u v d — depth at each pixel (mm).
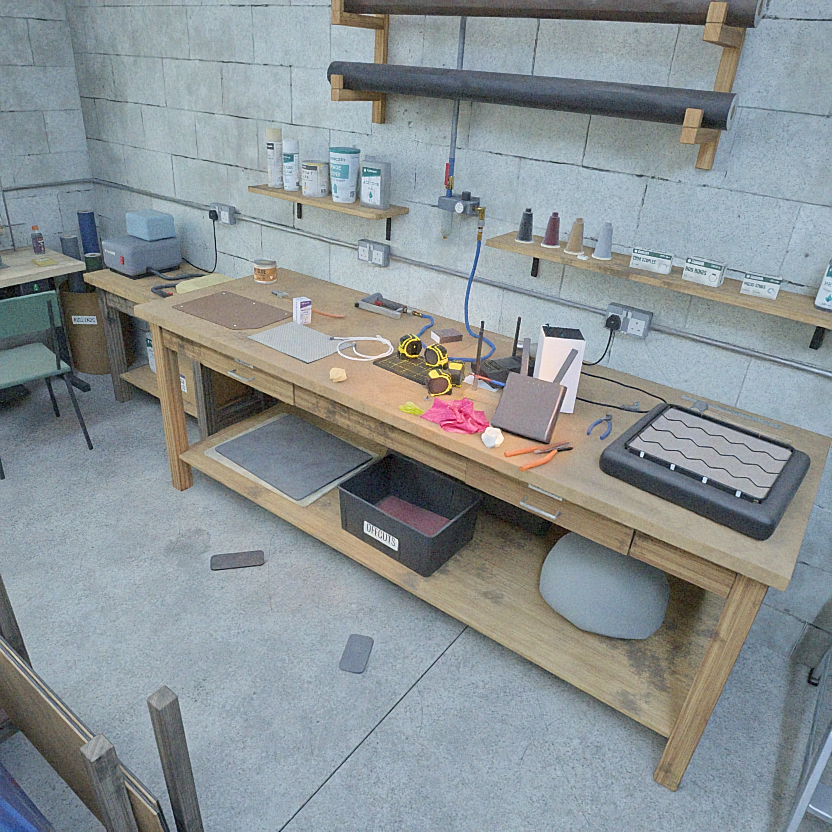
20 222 3618
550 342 1877
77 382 3751
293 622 2327
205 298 2668
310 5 2521
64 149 3677
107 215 3906
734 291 1848
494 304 2519
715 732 2028
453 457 1897
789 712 2107
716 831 1750
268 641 2243
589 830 1738
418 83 2094
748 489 1532
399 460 2603
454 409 1890
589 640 2078
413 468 2573
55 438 3286
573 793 1829
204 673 2109
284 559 2614
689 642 2093
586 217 2179
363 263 2836
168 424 2806
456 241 2517
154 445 3289
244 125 2961
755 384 2048
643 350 2229
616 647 2058
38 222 3699
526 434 1794
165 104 3230
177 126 3237
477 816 1756
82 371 3934
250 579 2502
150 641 2207
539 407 1805
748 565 1421
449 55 2256
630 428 1776
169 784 1323
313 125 2725
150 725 1930
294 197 2647
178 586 2443
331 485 2720
